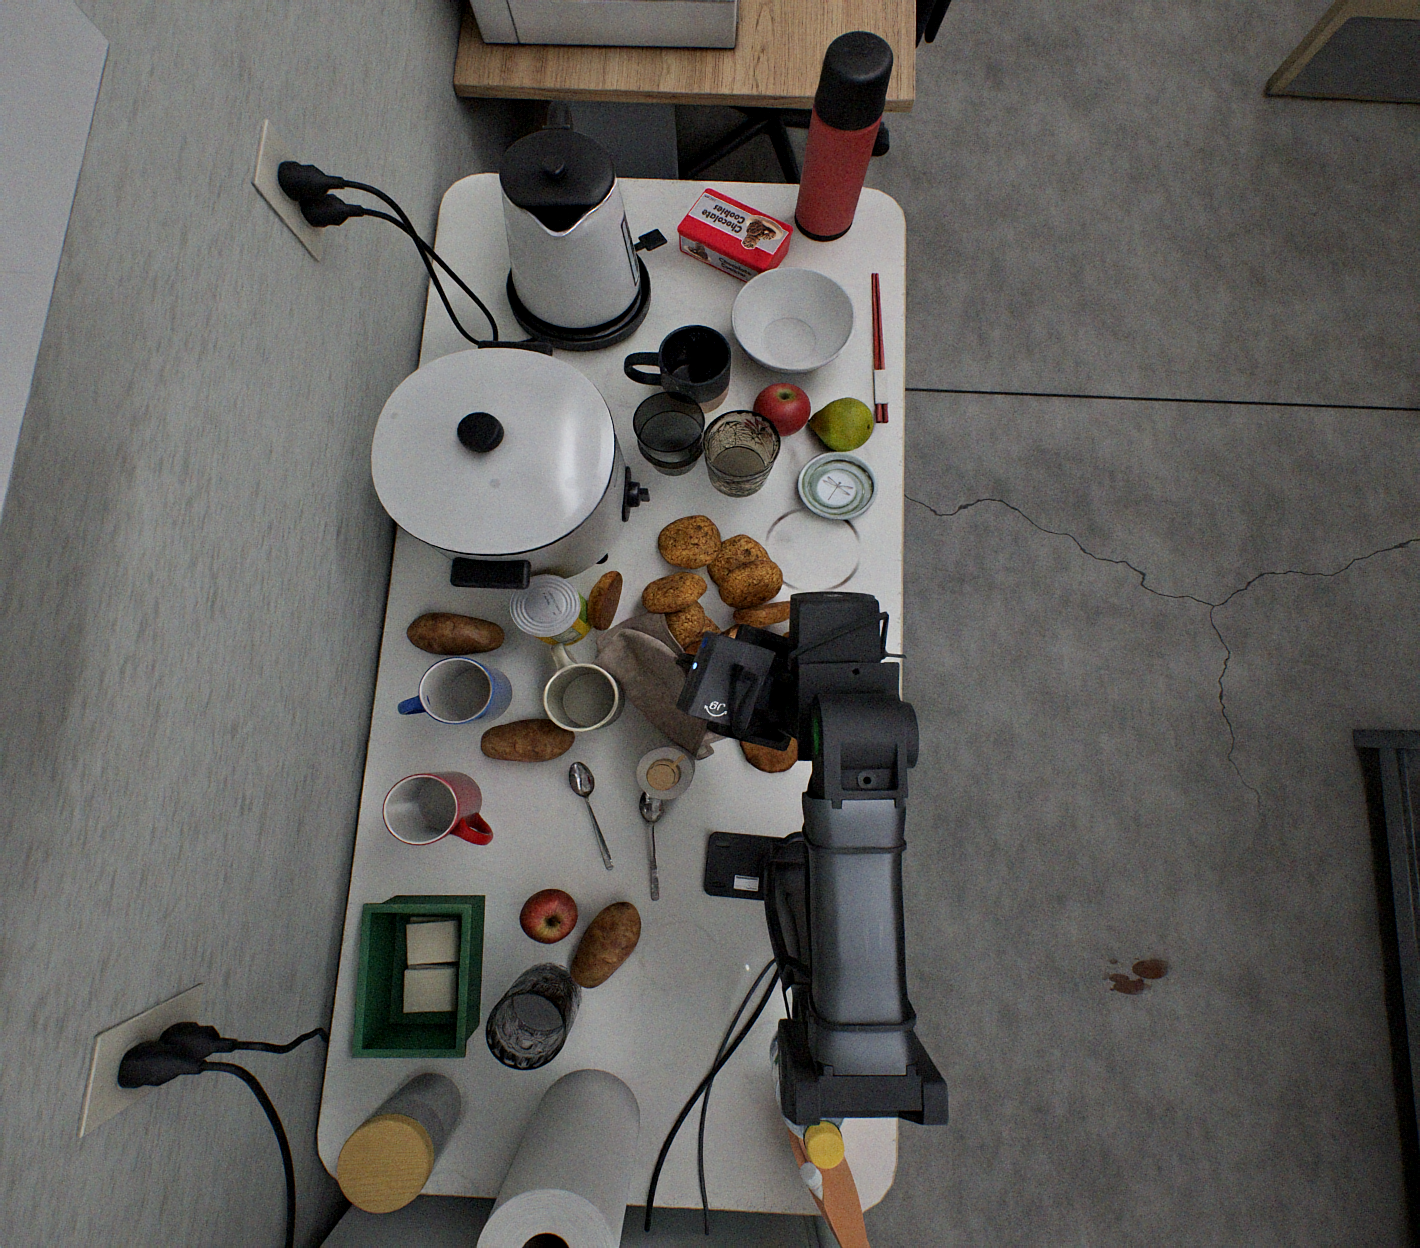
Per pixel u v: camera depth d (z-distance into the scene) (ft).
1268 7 6.576
